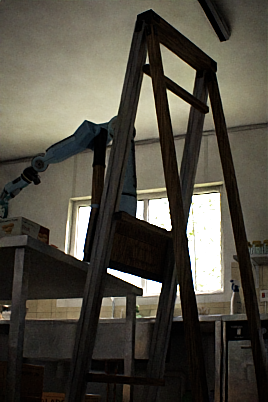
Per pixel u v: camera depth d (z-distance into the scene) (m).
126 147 2.156
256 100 4.497
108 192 2.114
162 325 2.337
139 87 2.208
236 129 4.944
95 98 4.569
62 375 4.517
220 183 4.920
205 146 5.024
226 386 3.778
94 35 3.761
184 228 1.905
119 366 4.758
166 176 1.977
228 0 3.362
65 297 3.168
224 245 4.708
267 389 2.005
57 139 5.316
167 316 2.346
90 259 2.084
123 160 2.148
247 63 4.005
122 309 4.794
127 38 3.783
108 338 4.221
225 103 4.567
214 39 3.753
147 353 4.084
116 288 2.857
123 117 2.165
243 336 3.825
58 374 4.518
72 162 5.520
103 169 2.197
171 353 4.620
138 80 2.207
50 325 4.432
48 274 2.599
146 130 5.082
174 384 4.535
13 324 2.078
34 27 3.687
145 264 2.335
